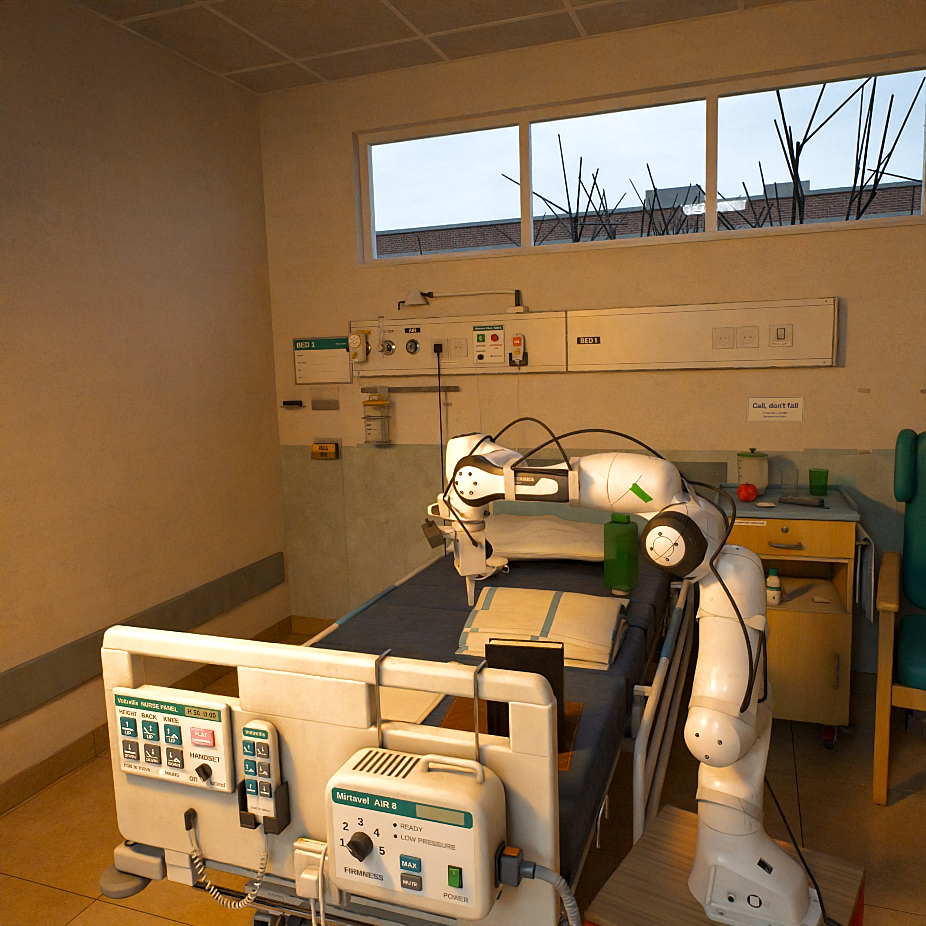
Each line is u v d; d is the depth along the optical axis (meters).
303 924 1.710
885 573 2.586
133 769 1.460
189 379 3.322
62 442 2.716
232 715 1.381
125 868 1.539
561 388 3.421
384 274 3.639
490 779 1.175
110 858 2.269
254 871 1.474
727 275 3.125
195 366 3.356
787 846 1.519
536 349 3.359
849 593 2.649
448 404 3.615
